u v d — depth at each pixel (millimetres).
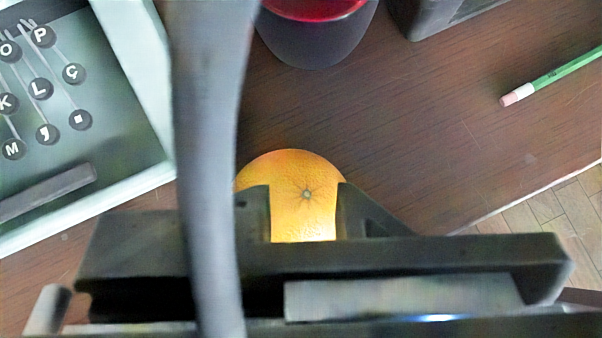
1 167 292
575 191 1113
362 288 79
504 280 80
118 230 85
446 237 84
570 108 320
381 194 309
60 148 294
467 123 318
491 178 311
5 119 297
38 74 281
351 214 125
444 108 320
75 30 308
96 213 293
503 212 1105
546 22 331
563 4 334
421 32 309
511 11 333
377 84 323
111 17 254
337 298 77
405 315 75
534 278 83
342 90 323
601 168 1123
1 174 291
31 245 304
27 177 290
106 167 291
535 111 319
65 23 309
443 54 327
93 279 76
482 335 69
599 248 1088
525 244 83
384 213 126
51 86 265
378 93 322
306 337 69
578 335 69
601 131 316
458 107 320
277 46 288
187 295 86
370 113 320
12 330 295
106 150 293
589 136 316
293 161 247
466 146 315
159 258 80
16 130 296
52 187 270
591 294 578
